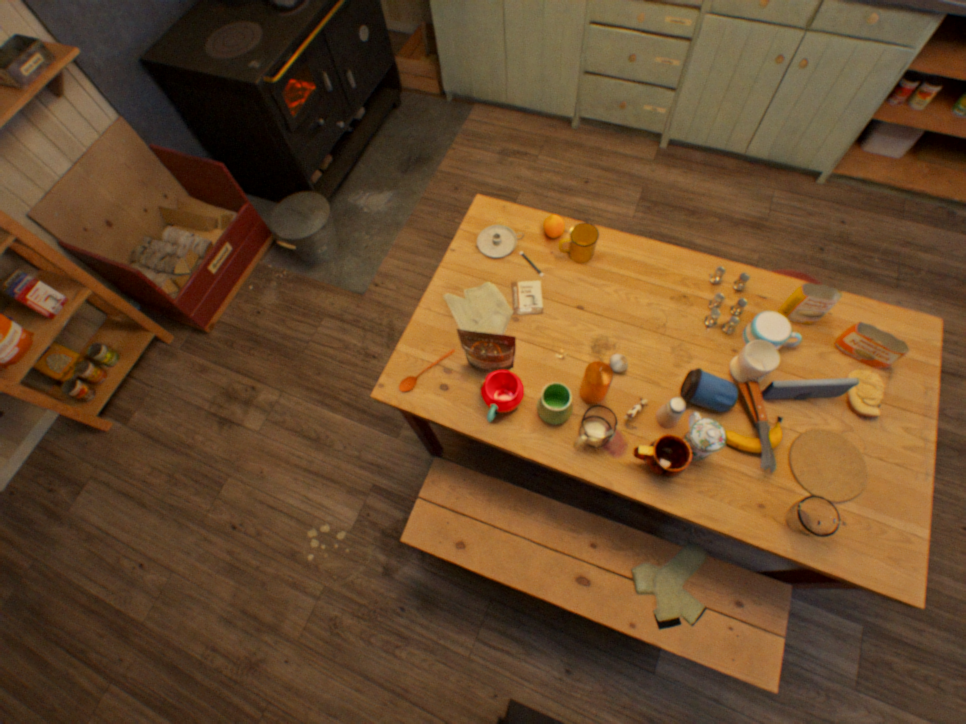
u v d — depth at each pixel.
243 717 1.708
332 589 1.860
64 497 2.110
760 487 1.177
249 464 2.097
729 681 1.625
